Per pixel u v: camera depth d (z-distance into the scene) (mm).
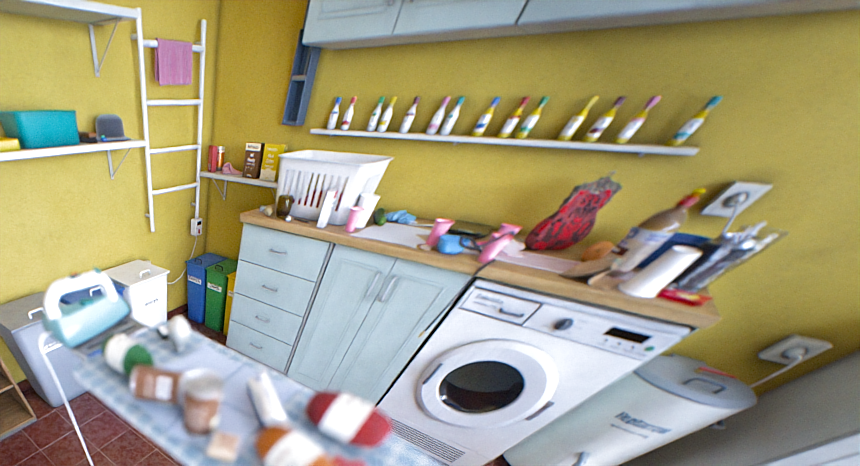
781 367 1073
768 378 1044
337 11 1122
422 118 1307
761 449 1012
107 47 1253
